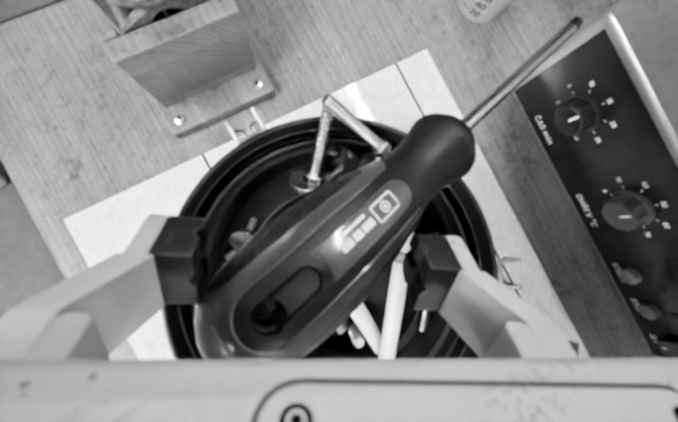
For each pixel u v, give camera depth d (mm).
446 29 312
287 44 291
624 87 212
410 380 52
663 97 196
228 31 215
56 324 57
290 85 289
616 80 215
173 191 268
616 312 317
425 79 303
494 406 51
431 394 51
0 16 259
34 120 260
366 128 207
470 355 222
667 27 179
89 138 265
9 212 1053
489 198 304
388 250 96
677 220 223
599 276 317
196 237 82
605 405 55
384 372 53
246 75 272
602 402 55
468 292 89
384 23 304
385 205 97
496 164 310
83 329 57
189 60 223
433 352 245
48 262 1058
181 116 262
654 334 287
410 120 299
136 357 259
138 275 73
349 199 95
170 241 79
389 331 218
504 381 55
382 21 304
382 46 302
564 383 57
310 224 89
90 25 270
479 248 236
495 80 315
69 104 264
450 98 305
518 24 322
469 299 89
